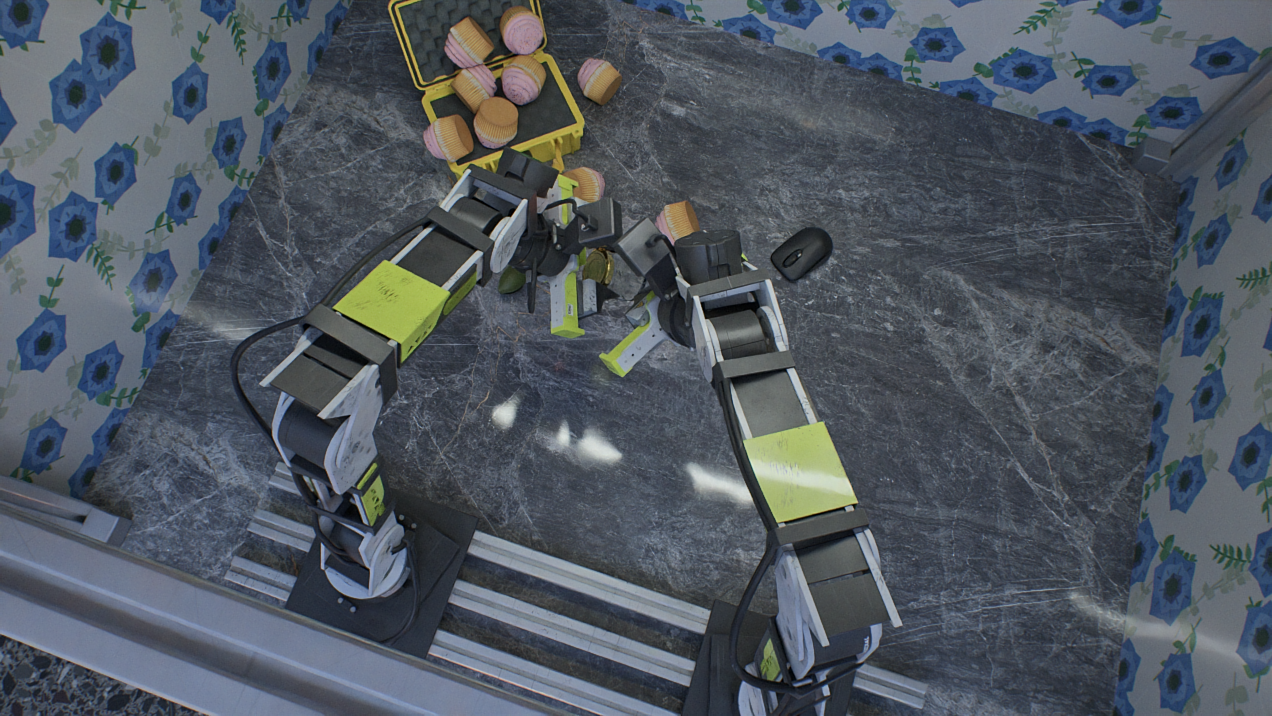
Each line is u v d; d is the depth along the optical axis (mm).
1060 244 1294
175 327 1224
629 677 1080
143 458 1161
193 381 1198
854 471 1173
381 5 1419
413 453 1170
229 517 1137
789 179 1322
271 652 312
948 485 1168
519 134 1265
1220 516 990
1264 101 1144
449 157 1212
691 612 1078
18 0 818
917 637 1102
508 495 1154
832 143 1345
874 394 1210
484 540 1103
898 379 1218
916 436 1190
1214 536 989
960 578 1128
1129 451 1189
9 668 1797
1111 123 1322
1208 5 1089
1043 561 1137
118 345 1120
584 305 989
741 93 1373
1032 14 1190
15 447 996
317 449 714
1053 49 1232
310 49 1344
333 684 317
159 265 1151
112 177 1015
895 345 1235
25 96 860
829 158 1336
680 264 816
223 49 1139
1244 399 1014
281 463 1131
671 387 1208
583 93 1337
